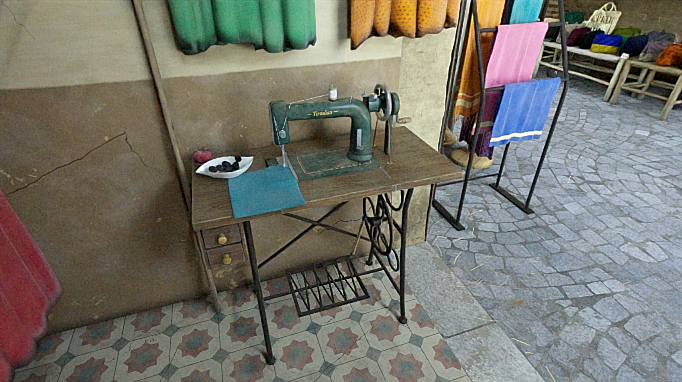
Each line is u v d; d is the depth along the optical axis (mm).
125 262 1571
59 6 1082
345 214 1827
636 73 4644
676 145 3149
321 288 1835
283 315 1700
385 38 1436
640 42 3854
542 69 5236
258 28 1165
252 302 1766
